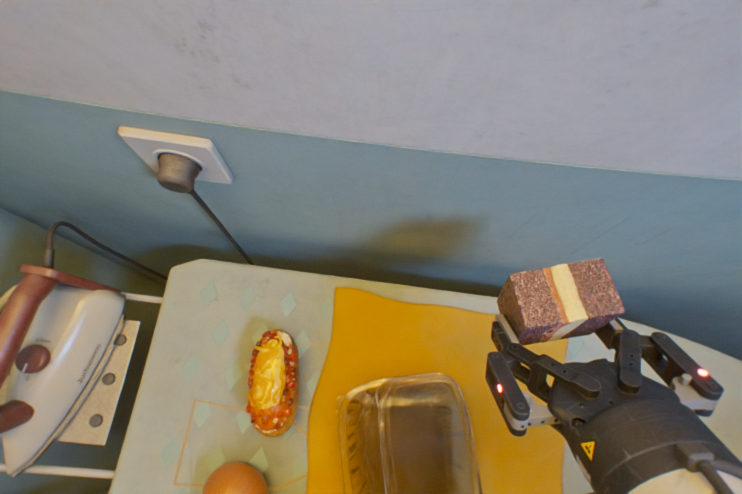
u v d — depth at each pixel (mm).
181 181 446
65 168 548
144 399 649
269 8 267
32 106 419
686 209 438
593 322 363
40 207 718
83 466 1075
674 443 264
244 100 358
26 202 703
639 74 281
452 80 303
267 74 324
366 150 403
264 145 420
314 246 717
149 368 659
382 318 674
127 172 531
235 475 563
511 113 329
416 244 638
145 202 624
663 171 381
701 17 243
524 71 288
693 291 683
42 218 779
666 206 436
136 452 632
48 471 640
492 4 245
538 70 286
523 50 272
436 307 678
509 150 376
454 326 672
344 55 294
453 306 680
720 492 236
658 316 861
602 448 282
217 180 495
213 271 693
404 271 791
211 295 684
